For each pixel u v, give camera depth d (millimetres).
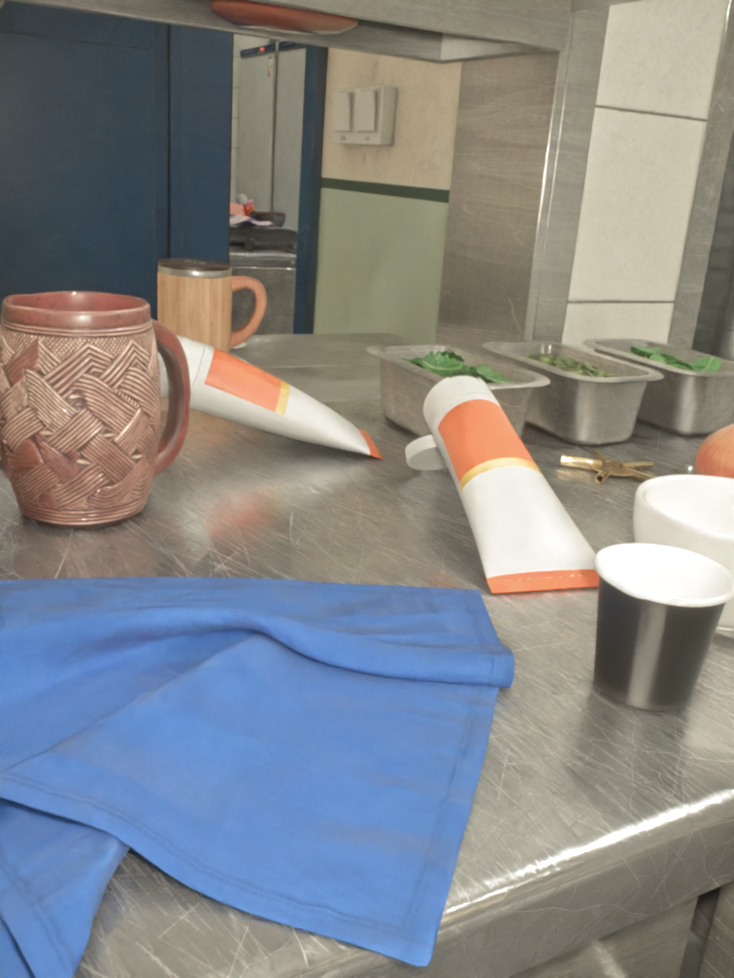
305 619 456
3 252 2330
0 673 375
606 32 906
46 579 476
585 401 782
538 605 494
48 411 508
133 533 547
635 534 493
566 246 952
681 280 1058
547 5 721
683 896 345
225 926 272
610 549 422
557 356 878
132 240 2460
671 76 961
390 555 544
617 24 909
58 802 292
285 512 598
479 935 293
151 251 2492
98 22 2255
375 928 274
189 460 686
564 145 911
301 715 376
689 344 1099
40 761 310
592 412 786
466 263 1045
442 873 297
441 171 1273
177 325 968
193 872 285
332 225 1587
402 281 1394
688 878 343
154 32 2362
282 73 5671
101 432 518
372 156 1440
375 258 1462
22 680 380
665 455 796
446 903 288
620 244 1002
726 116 1010
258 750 351
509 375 785
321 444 725
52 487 528
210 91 2475
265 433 769
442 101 1255
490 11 699
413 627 457
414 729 373
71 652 389
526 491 551
